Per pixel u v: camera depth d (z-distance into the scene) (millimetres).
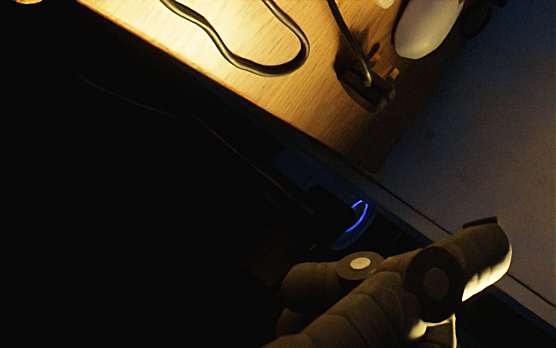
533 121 745
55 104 483
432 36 558
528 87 766
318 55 477
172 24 348
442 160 748
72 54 501
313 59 474
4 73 465
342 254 2354
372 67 520
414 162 755
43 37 499
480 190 722
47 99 480
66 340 391
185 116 575
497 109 762
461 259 138
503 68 785
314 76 485
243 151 563
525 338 4825
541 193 705
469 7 649
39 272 411
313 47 468
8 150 448
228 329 445
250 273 485
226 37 387
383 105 507
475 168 735
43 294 403
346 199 1576
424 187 738
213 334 437
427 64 646
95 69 1114
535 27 800
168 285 450
